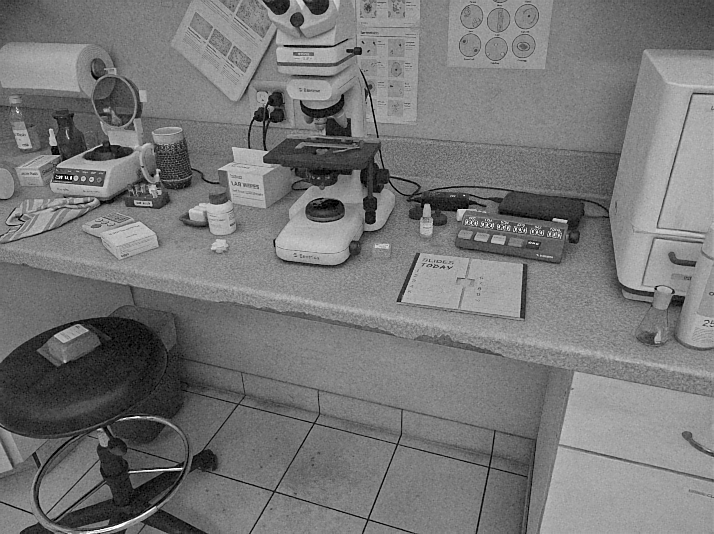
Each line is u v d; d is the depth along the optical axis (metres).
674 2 1.084
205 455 1.707
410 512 1.621
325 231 1.032
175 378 1.940
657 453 0.863
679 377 0.764
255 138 1.519
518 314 0.866
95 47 1.498
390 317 0.886
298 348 1.872
